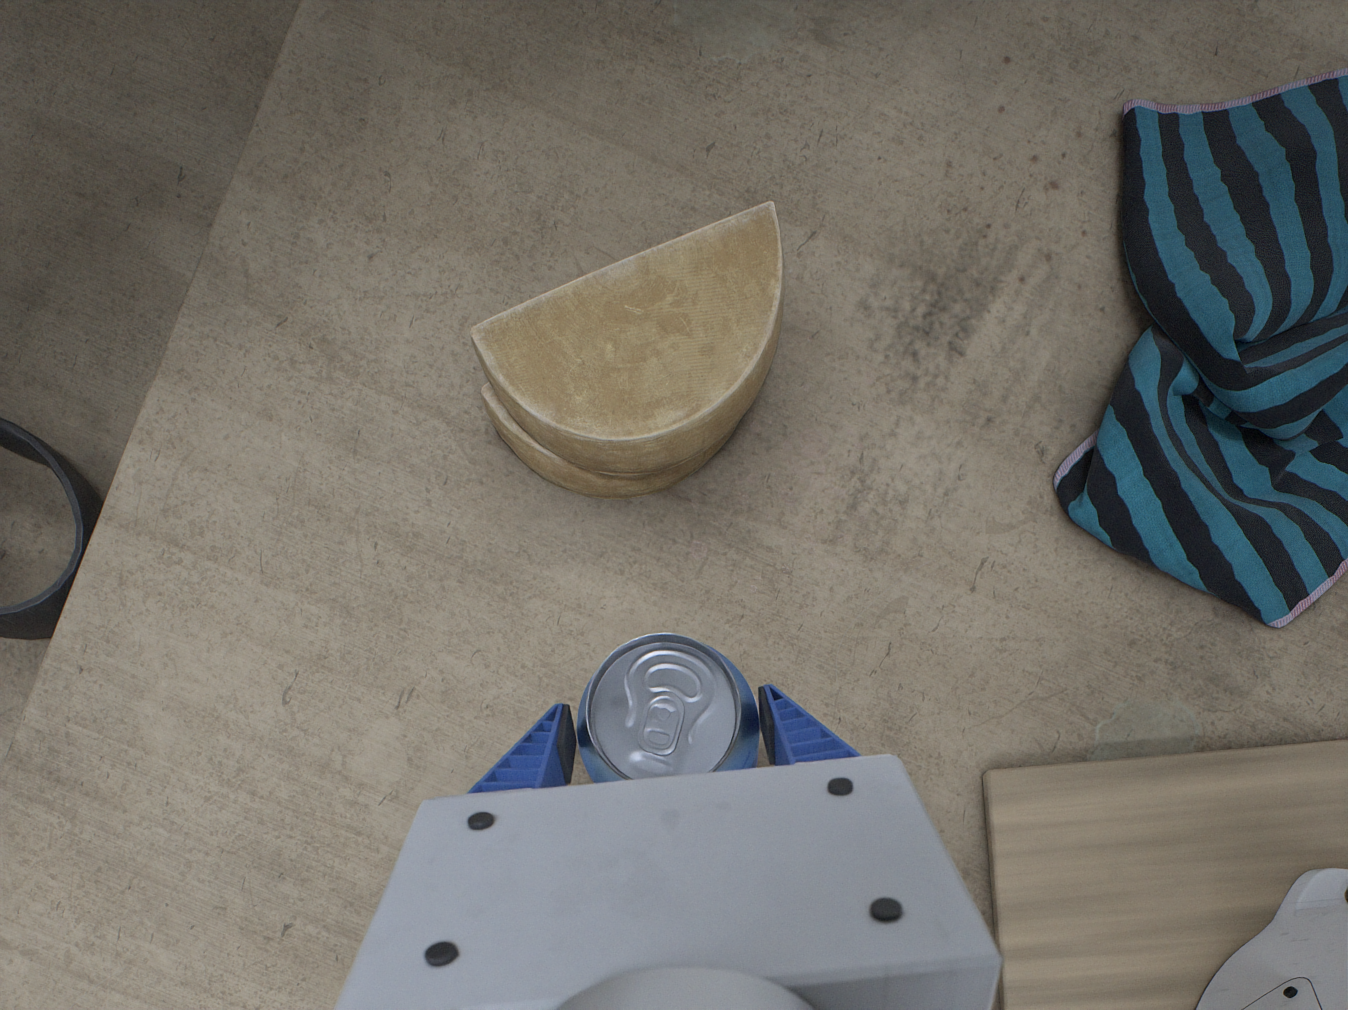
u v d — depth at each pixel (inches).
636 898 6.03
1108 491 14.19
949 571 14.93
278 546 14.88
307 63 14.69
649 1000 4.83
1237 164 14.29
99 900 15.00
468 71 14.70
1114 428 14.01
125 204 18.58
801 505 14.89
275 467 14.84
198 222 18.59
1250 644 14.98
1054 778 14.65
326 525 14.87
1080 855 14.68
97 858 14.99
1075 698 14.99
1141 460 13.96
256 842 14.99
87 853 14.98
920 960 5.32
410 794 14.98
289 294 14.78
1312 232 13.72
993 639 14.96
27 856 14.98
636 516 14.89
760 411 14.86
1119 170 14.79
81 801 14.96
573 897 6.09
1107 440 14.07
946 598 14.94
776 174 14.76
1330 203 13.85
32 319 18.62
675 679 10.32
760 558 14.91
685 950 5.54
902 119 14.75
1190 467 14.23
